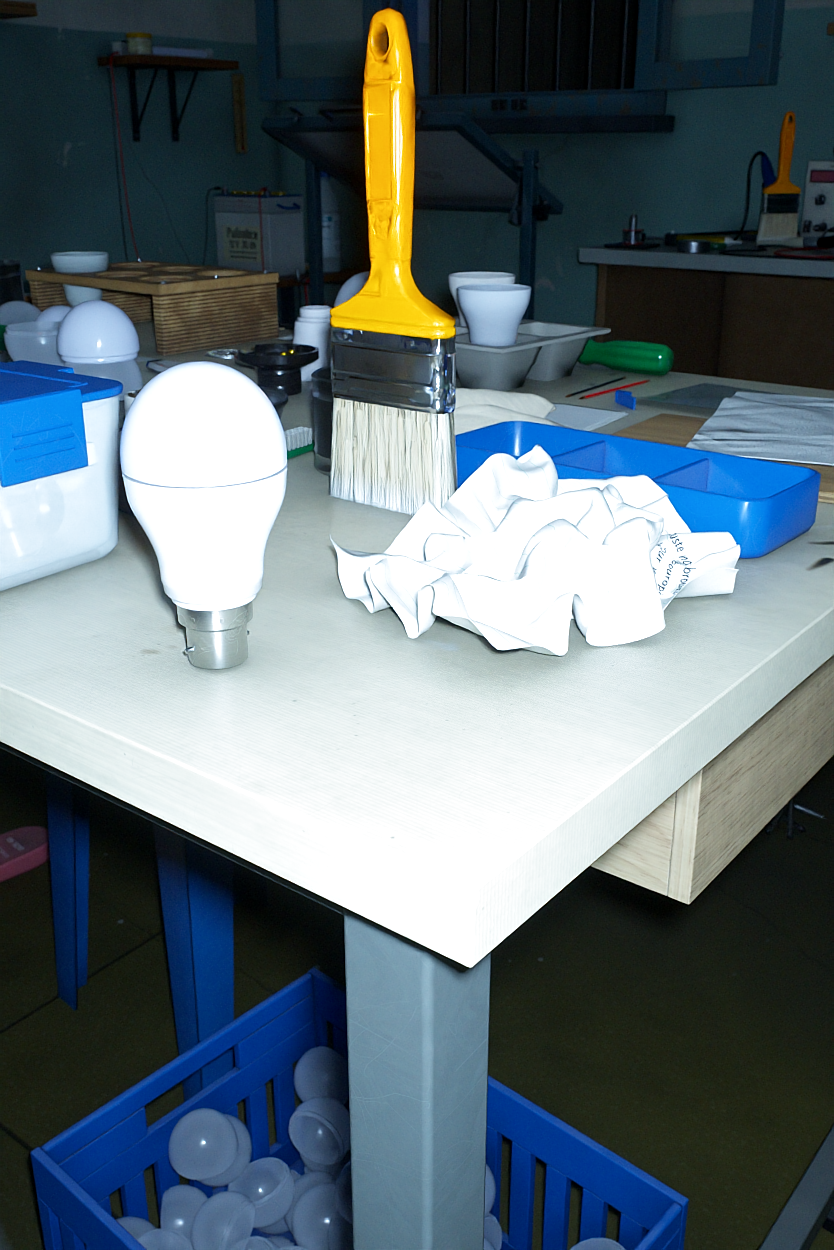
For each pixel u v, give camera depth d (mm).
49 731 414
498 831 334
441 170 2719
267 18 3148
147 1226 957
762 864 1677
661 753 385
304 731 391
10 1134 1222
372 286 593
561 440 677
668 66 2594
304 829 343
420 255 3226
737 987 1433
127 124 3007
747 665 440
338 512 625
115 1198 1148
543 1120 951
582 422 815
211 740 385
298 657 448
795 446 727
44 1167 907
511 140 2956
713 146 2653
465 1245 418
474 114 3000
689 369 2631
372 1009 376
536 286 3034
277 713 404
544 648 431
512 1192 1004
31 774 1923
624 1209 916
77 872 1380
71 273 1166
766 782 641
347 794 353
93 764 403
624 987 1434
